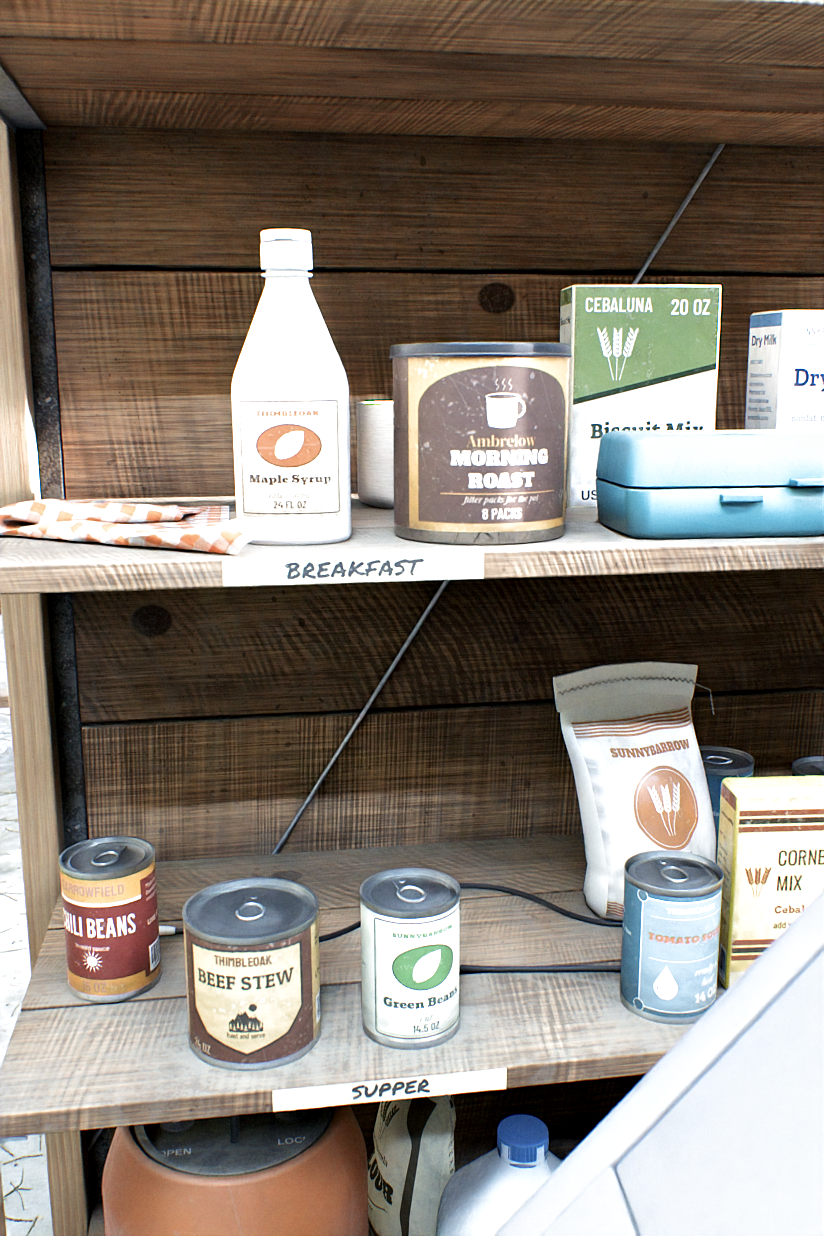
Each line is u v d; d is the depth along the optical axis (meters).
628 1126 0.504
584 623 1.213
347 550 0.753
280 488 0.767
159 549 0.763
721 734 1.265
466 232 1.114
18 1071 0.822
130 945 0.912
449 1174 1.143
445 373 0.752
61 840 1.143
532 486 0.771
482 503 0.764
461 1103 1.305
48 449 1.093
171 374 1.097
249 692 1.171
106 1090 0.800
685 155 1.132
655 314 0.969
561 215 1.125
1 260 1.015
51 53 0.804
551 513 0.788
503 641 1.203
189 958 0.830
